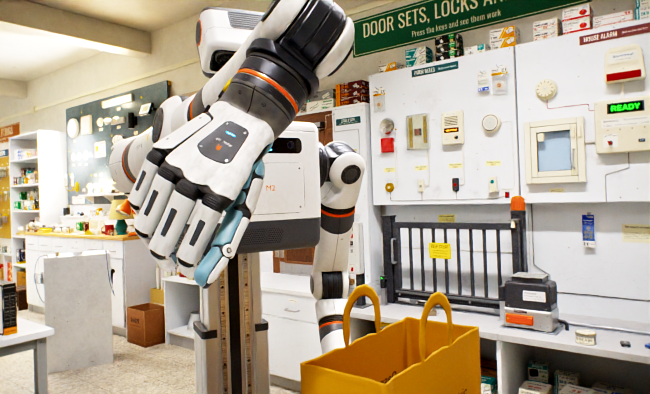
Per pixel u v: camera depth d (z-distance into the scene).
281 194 1.026
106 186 5.568
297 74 0.406
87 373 3.608
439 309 2.849
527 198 2.656
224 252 0.358
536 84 2.619
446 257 2.831
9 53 5.624
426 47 3.043
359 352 0.718
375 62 3.411
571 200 2.522
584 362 2.603
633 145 2.309
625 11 2.383
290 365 3.107
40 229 5.576
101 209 5.570
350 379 0.578
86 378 3.507
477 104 2.818
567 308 2.651
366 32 3.449
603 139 2.385
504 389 2.370
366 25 3.448
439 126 2.964
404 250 3.258
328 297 1.264
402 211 3.263
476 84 2.820
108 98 5.514
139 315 4.223
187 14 4.612
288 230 1.035
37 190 6.468
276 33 0.413
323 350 1.203
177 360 3.826
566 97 2.530
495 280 2.888
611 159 2.409
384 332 0.772
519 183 2.699
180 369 3.623
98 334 3.783
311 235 1.061
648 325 2.389
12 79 6.807
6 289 1.805
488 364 2.771
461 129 2.840
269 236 1.017
